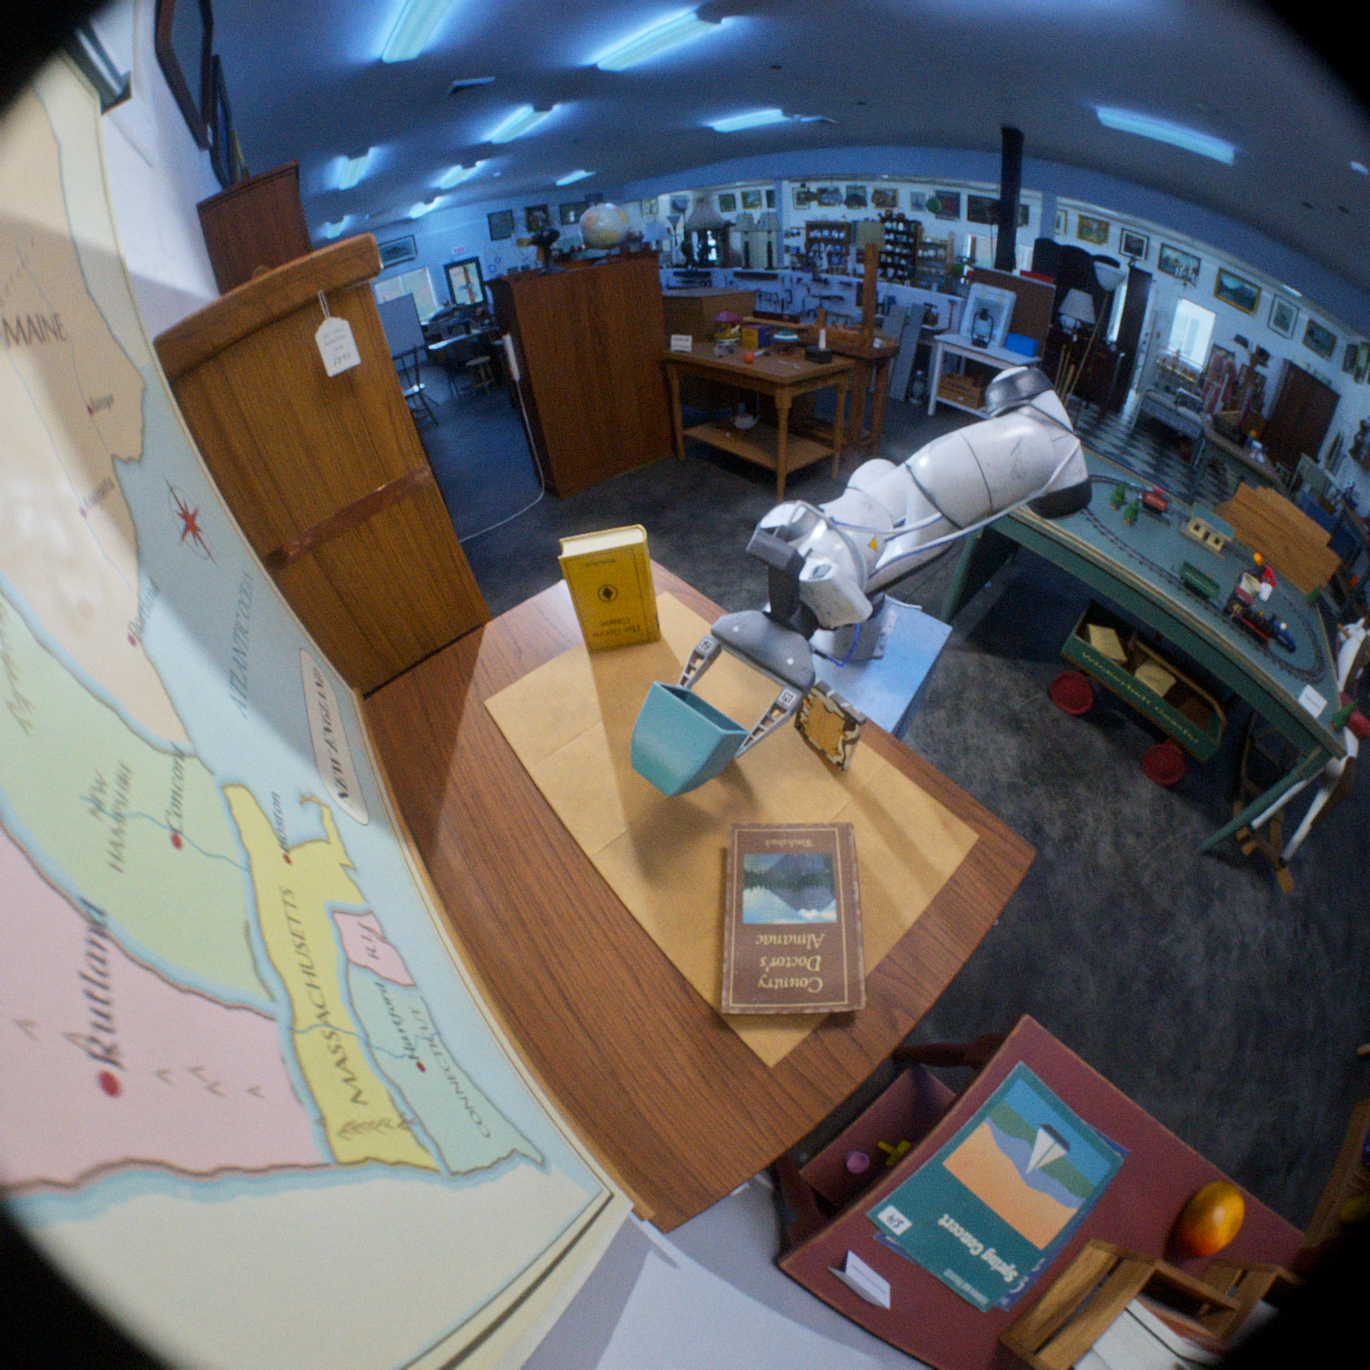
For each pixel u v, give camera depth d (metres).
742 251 7.253
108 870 0.089
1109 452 3.383
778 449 2.417
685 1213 0.281
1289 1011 0.511
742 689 0.726
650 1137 0.344
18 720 0.064
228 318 0.328
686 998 0.450
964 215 6.007
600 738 0.685
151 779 0.145
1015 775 1.452
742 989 0.410
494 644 0.840
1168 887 1.044
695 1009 0.441
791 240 9.289
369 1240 0.071
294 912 0.216
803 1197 0.514
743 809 0.597
